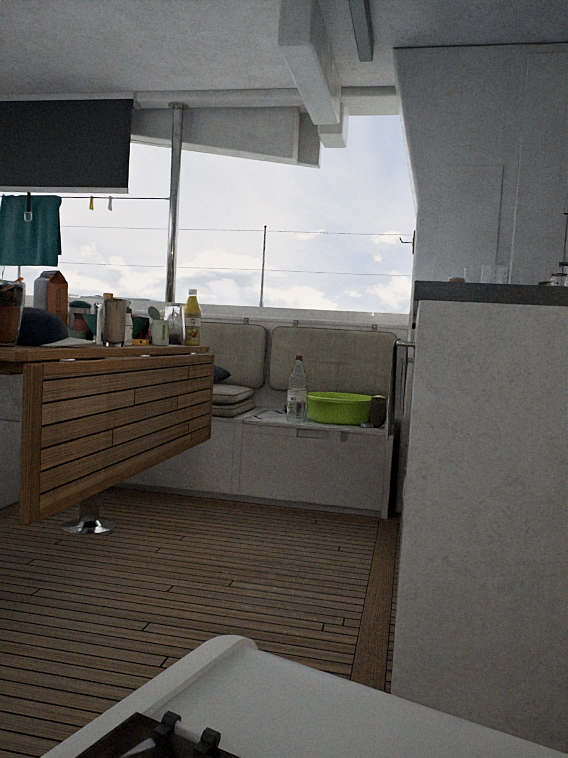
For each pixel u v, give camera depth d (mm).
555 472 1193
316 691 454
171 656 1514
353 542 2440
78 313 2381
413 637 1268
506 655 1234
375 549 2374
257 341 3367
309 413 2952
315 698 445
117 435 1752
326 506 2857
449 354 1218
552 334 1178
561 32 2546
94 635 1595
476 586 1237
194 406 2366
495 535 1223
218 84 3288
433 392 1229
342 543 2421
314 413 2913
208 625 1684
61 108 3556
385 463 2766
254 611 1785
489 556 1228
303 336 3316
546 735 1228
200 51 2911
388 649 1610
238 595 1887
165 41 2830
